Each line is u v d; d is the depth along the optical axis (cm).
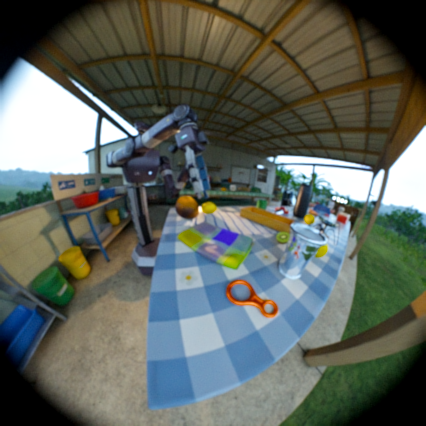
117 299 48.0
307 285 15.7
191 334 8.9
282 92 72.6
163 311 11.7
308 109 82.0
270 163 472.3
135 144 29.3
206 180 32.5
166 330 8.8
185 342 7.6
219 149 369.4
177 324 10.1
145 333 33.2
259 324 10.3
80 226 69.3
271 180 516.5
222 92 102.5
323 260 22.3
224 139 352.9
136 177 57.7
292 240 19.0
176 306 13.2
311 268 20.5
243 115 179.9
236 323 11.0
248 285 17.8
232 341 8.1
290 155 380.3
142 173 60.4
